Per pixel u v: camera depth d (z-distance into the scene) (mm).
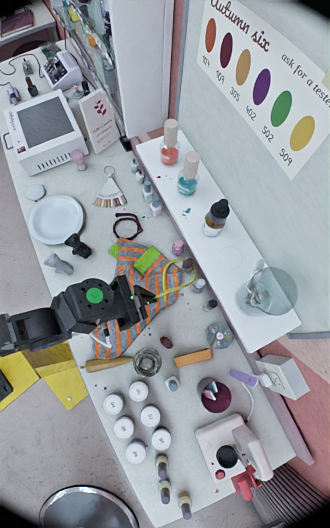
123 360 640
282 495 662
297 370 455
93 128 744
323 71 173
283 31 183
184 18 285
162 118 512
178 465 585
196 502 558
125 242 726
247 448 488
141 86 420
